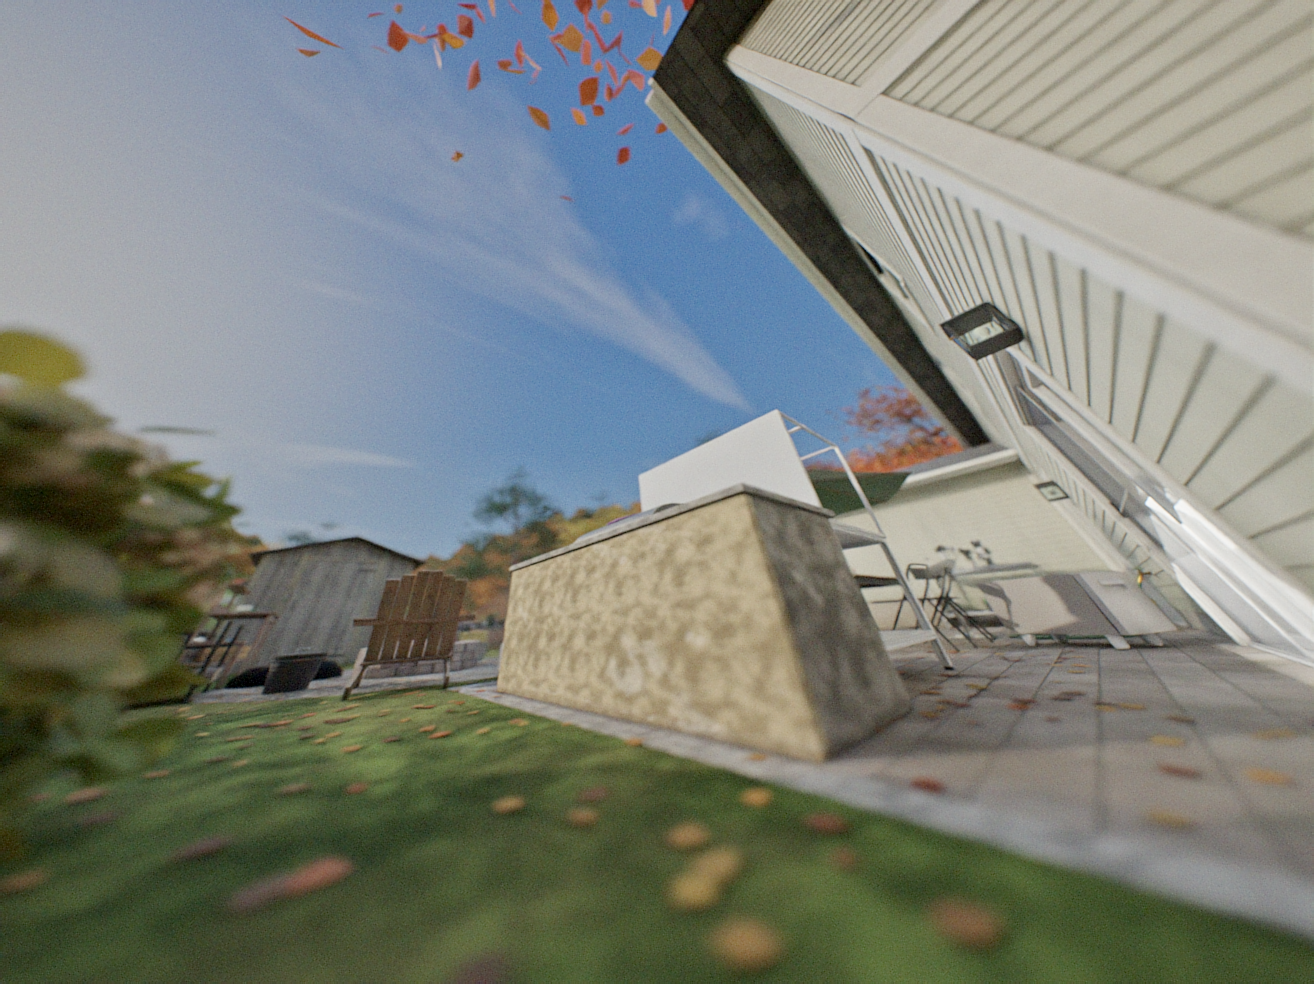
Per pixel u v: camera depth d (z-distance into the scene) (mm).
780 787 670
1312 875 391
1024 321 1295
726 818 577
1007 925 355
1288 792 548
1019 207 807
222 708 1988
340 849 558
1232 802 532
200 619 792
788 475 1911
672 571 1284
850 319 4964
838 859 457
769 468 2018
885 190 1538
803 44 1803
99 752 562
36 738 585
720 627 1057
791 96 1732
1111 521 2676
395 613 2386
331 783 824
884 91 1244
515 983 328
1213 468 919
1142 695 1115
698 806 620
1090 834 477
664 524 1405
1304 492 692
